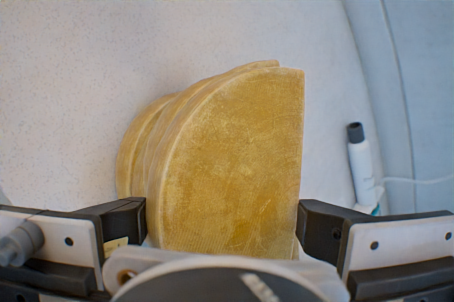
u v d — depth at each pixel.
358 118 0.490
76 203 0.222
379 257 0.085
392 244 0.084
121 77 0.237
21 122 0.190
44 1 0.189
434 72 0.418
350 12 0.445
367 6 0.419
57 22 0.198
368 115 0.516
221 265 0.056
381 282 0.077
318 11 0.398
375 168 0.556
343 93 0.452
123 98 0.240
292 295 0.050
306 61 0.386
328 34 0.417
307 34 0.384
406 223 0.085
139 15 0.240
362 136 0.442
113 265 0.066
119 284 0.067
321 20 0.404
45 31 0.194
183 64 0.272
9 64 0.180
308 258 0.431
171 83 0.267
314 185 0.419
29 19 0.184
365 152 0.447
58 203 0.212
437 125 0.465
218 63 0.297
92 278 0.083
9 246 0.071
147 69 0.251
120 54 0.234
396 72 0.453
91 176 0.228
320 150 0.421
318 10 0.398
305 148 0.397
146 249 0.070
